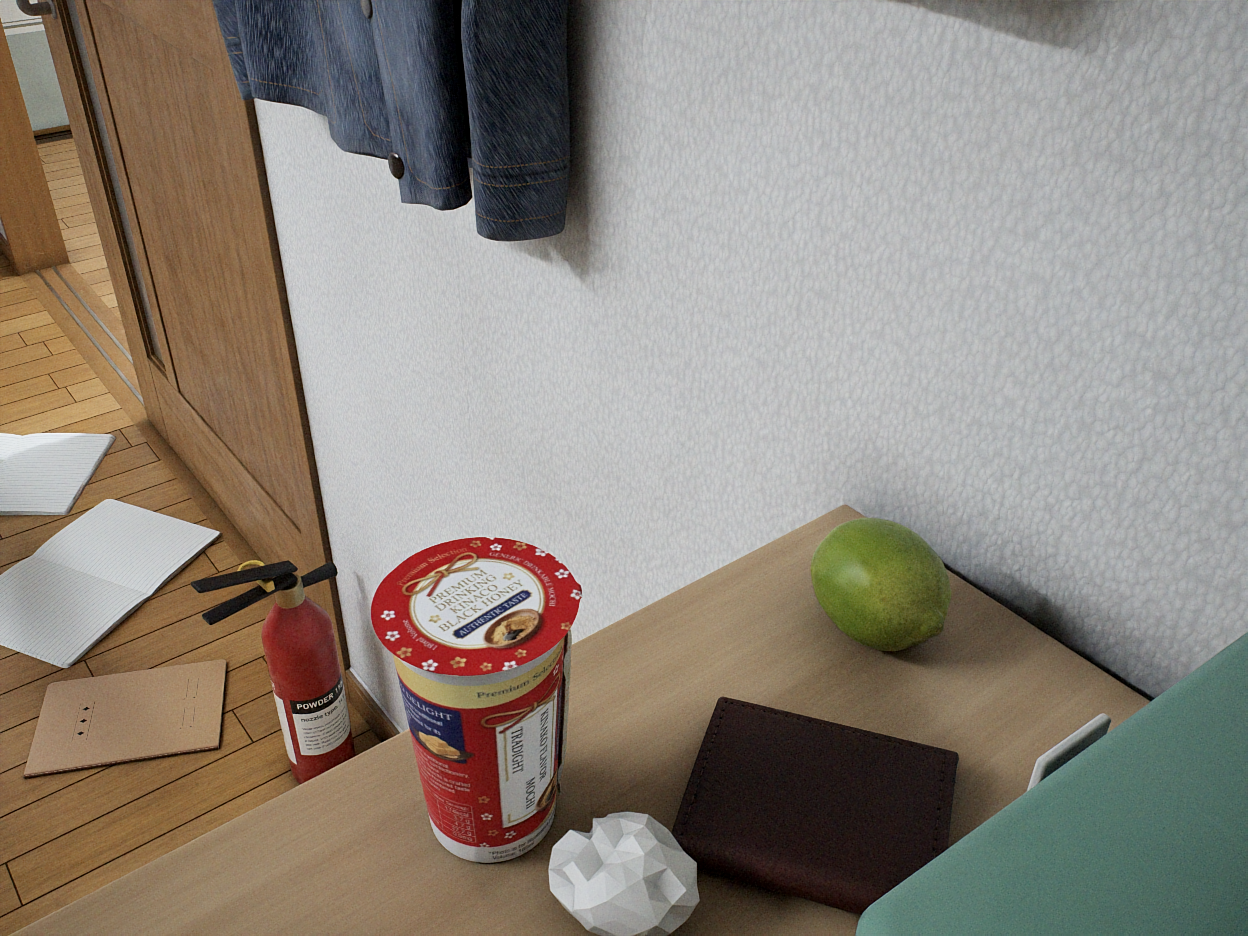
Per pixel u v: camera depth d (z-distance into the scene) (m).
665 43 0.638
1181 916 0.283
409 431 1.140
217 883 0.424
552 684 0.394
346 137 0.863
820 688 0.510
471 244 0.901
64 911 0.414
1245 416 0.444
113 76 1.633
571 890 0.399
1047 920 0.282
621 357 0.784
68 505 2.027
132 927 0.409
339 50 0.824
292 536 1.697
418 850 0.437
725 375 0.698
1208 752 0.327
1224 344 0.441
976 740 0.487
